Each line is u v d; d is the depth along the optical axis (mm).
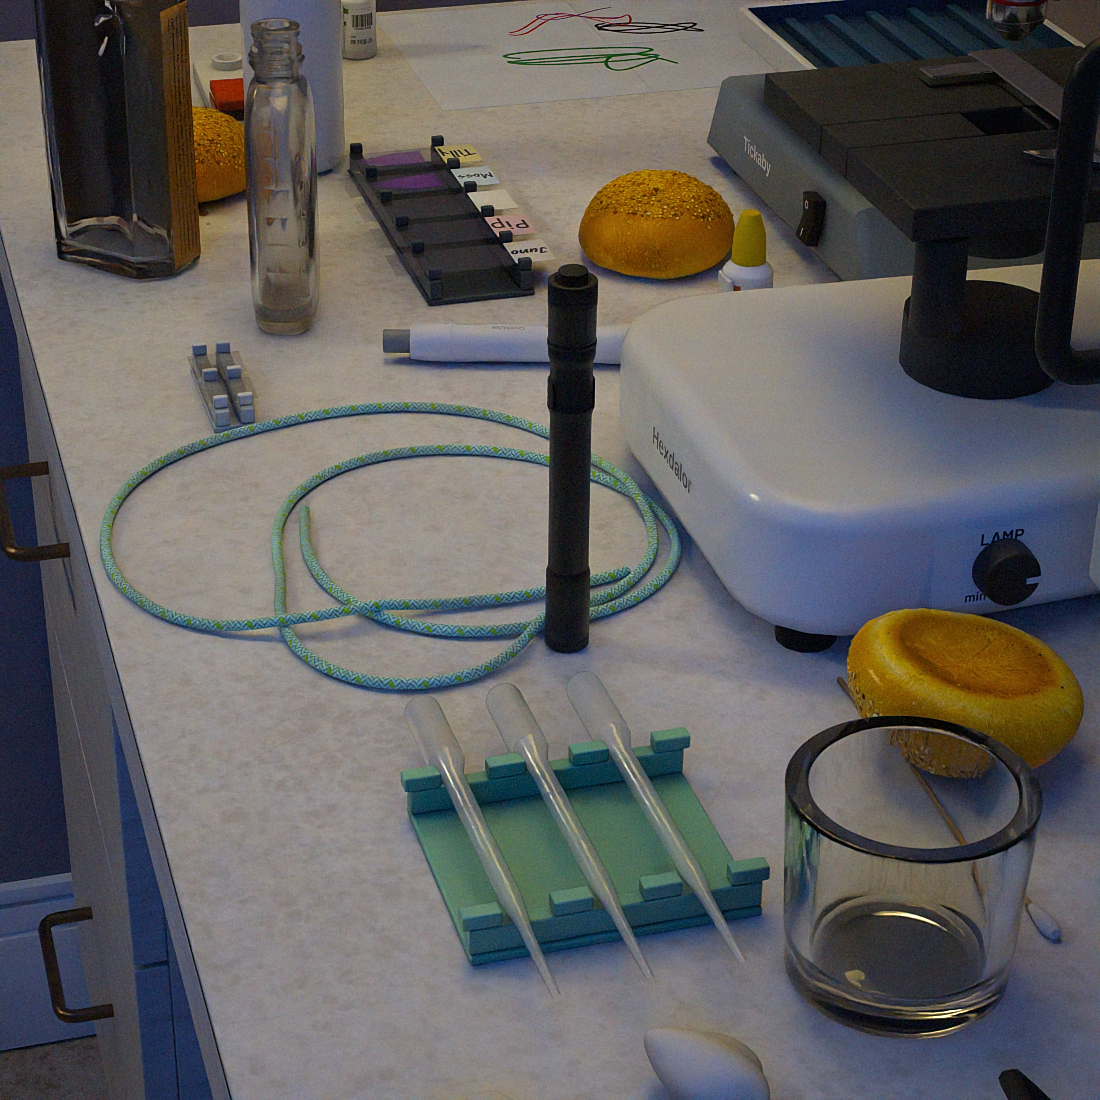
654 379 945
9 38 1494
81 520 960
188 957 752
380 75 1407
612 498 979
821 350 957
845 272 1130
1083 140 649
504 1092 684
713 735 836
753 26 1193
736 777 815
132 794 1223
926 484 864
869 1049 701
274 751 826
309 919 749
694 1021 711
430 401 1051
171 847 779
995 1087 688
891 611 832
